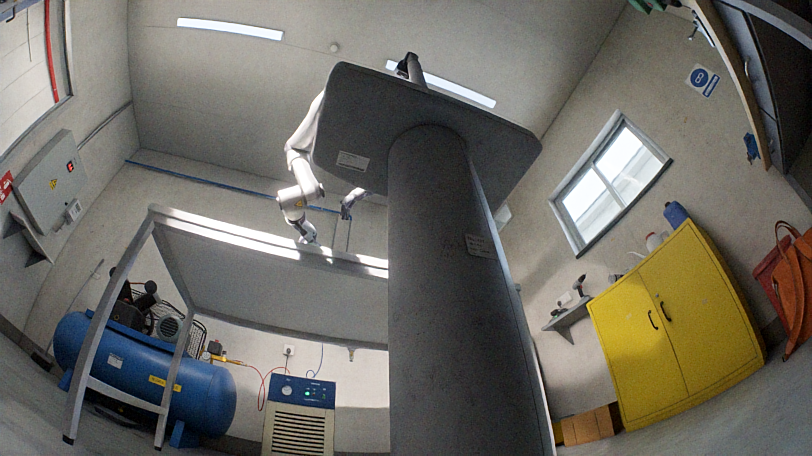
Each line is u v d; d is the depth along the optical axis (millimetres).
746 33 276
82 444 245
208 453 1097
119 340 1119
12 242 822
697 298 919
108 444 380
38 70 1246
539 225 2875
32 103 1336
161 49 2043
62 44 979
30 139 930
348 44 2337
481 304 275
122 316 1278
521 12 2111
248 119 2794
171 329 1394
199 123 2745
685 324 944
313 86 2608
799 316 256
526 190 3214
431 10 2138
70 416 239
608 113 2164
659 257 1213
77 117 1505
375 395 2112
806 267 281
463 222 356
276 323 1305
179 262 933
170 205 2534
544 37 2267
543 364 2279
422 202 392
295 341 2199
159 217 732
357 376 2181
